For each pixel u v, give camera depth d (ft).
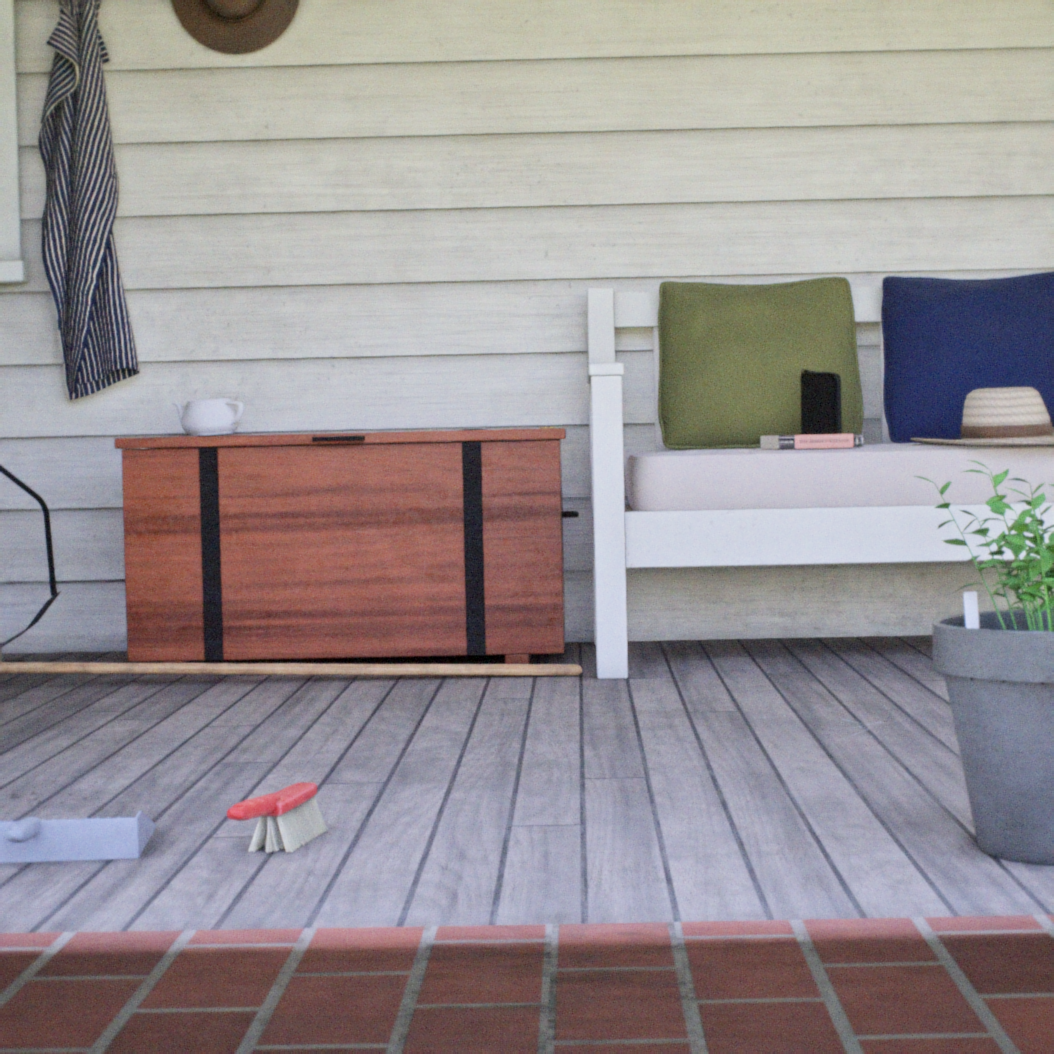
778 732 11.651
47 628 17.106
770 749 11.033
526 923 7.204
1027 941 6.788
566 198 16.873
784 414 15.907
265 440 15.250
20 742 11.904
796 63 16.842
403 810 9.457
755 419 15.925
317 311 16.978
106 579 17.061
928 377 15.966
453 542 15.296
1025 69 16.803
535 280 16.958
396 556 15.308
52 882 8.047
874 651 15.793
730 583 17.018
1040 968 6.445
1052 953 6.625
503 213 16.936
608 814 9.245
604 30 16.829
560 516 15.277
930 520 14.345
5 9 16.831
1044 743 7.849
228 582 15.337
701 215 16.903
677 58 16.863
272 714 12.901
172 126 16.911
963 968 6.468
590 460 16.981
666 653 15.985
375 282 16.923
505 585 15.302
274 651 15.352
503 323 16.942
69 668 14.645
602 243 16.906
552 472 15.262
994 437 14.599
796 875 7.885
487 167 16.901
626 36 16.822
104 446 17.066
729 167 16.862
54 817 9.464
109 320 16.657
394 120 16.879
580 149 16.895
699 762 10.651
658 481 14.504
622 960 6.666
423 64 16.901
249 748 11.483
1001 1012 5.970
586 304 16.938
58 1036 5.936
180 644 15.362
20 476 17.065
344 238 16.949
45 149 16.748
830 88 16.825
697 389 15.987
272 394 17.005
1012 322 16.103
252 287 17.000
